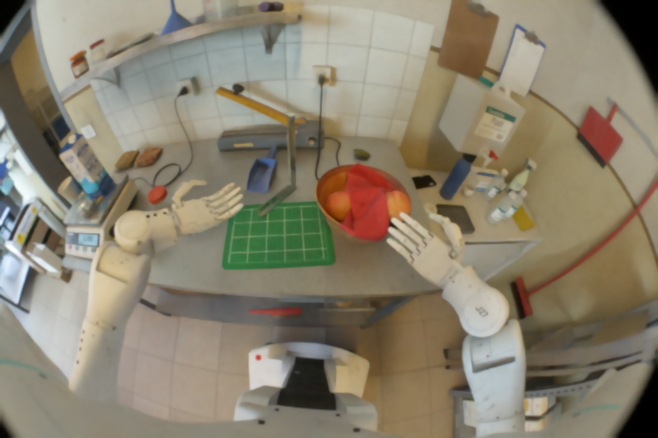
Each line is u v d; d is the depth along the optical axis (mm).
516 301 1012
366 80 698
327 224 624
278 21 366
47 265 1027
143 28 410
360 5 451
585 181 502
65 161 383
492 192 888
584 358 234
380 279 533
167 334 1178
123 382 909
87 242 498
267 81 705
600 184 401
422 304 1364
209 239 587
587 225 509
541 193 842
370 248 585
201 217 427
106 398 159
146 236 311
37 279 1169
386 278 535
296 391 358
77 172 436
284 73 680
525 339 722
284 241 588
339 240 597
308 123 787
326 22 514
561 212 694
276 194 643
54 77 361
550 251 775
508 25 350
